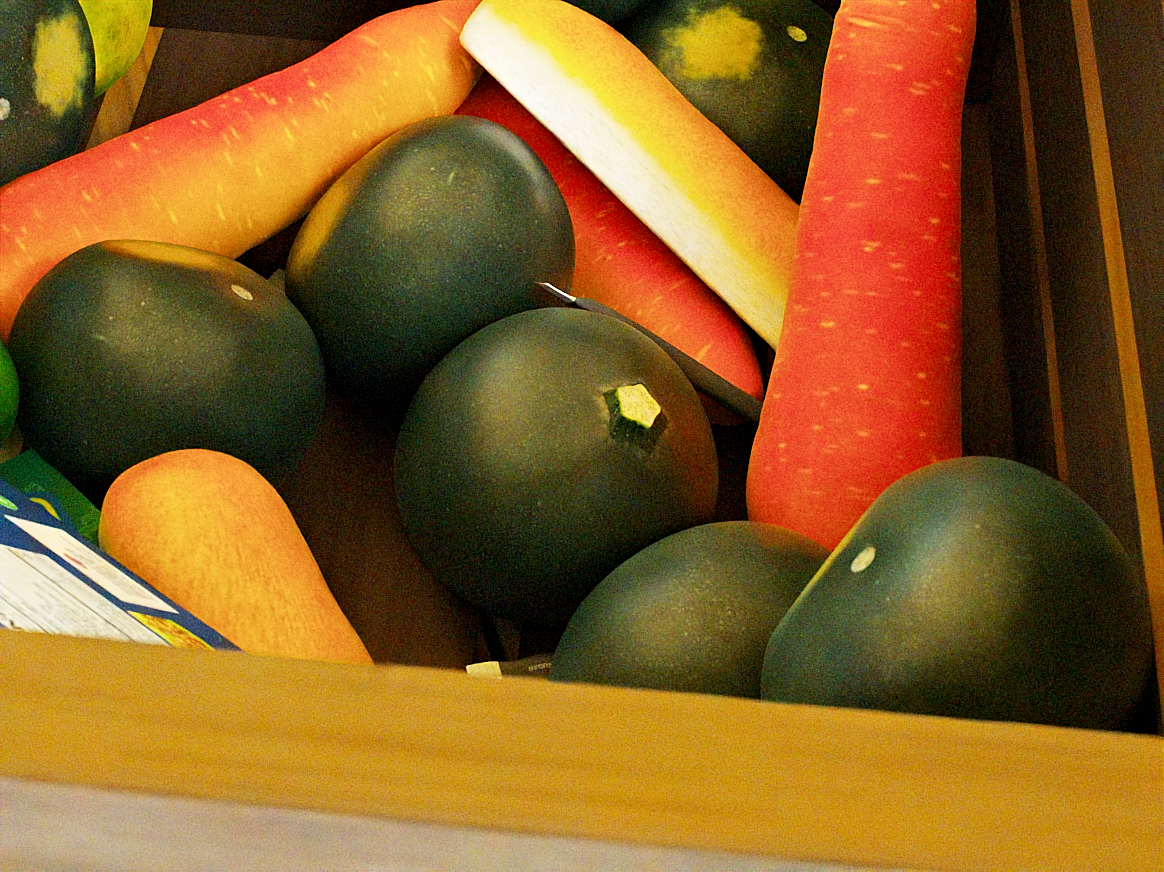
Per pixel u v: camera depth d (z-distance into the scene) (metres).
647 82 0.708
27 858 0.321
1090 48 0.686
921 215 0.651
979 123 0.844
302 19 0.849
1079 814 0.318
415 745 0.320
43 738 0.317
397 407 0.725
